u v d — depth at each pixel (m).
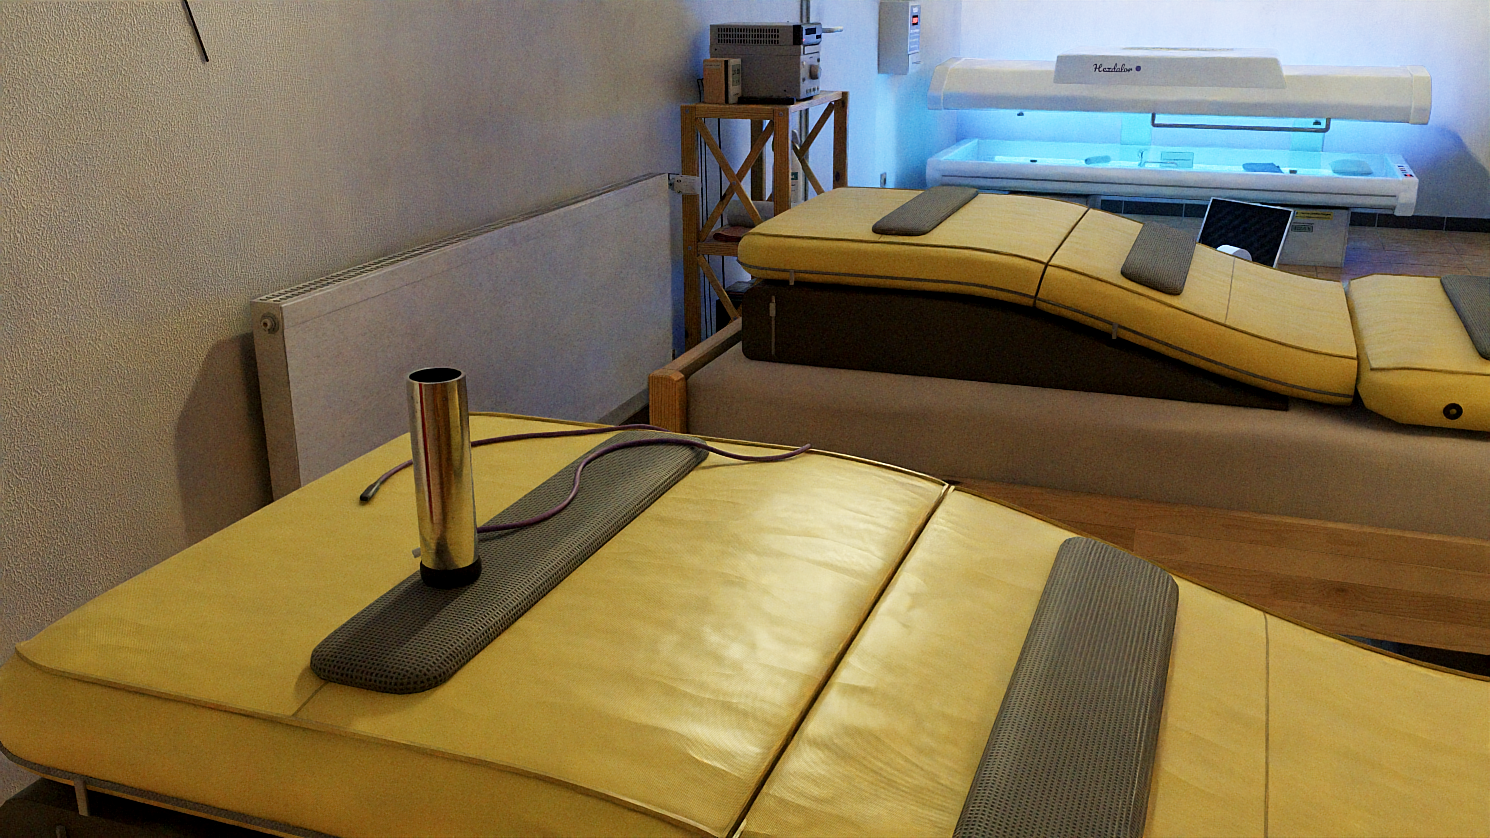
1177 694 0.999
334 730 0.818
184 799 0.841
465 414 0.927
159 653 0.905
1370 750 0.997
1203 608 1.146
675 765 0.790
